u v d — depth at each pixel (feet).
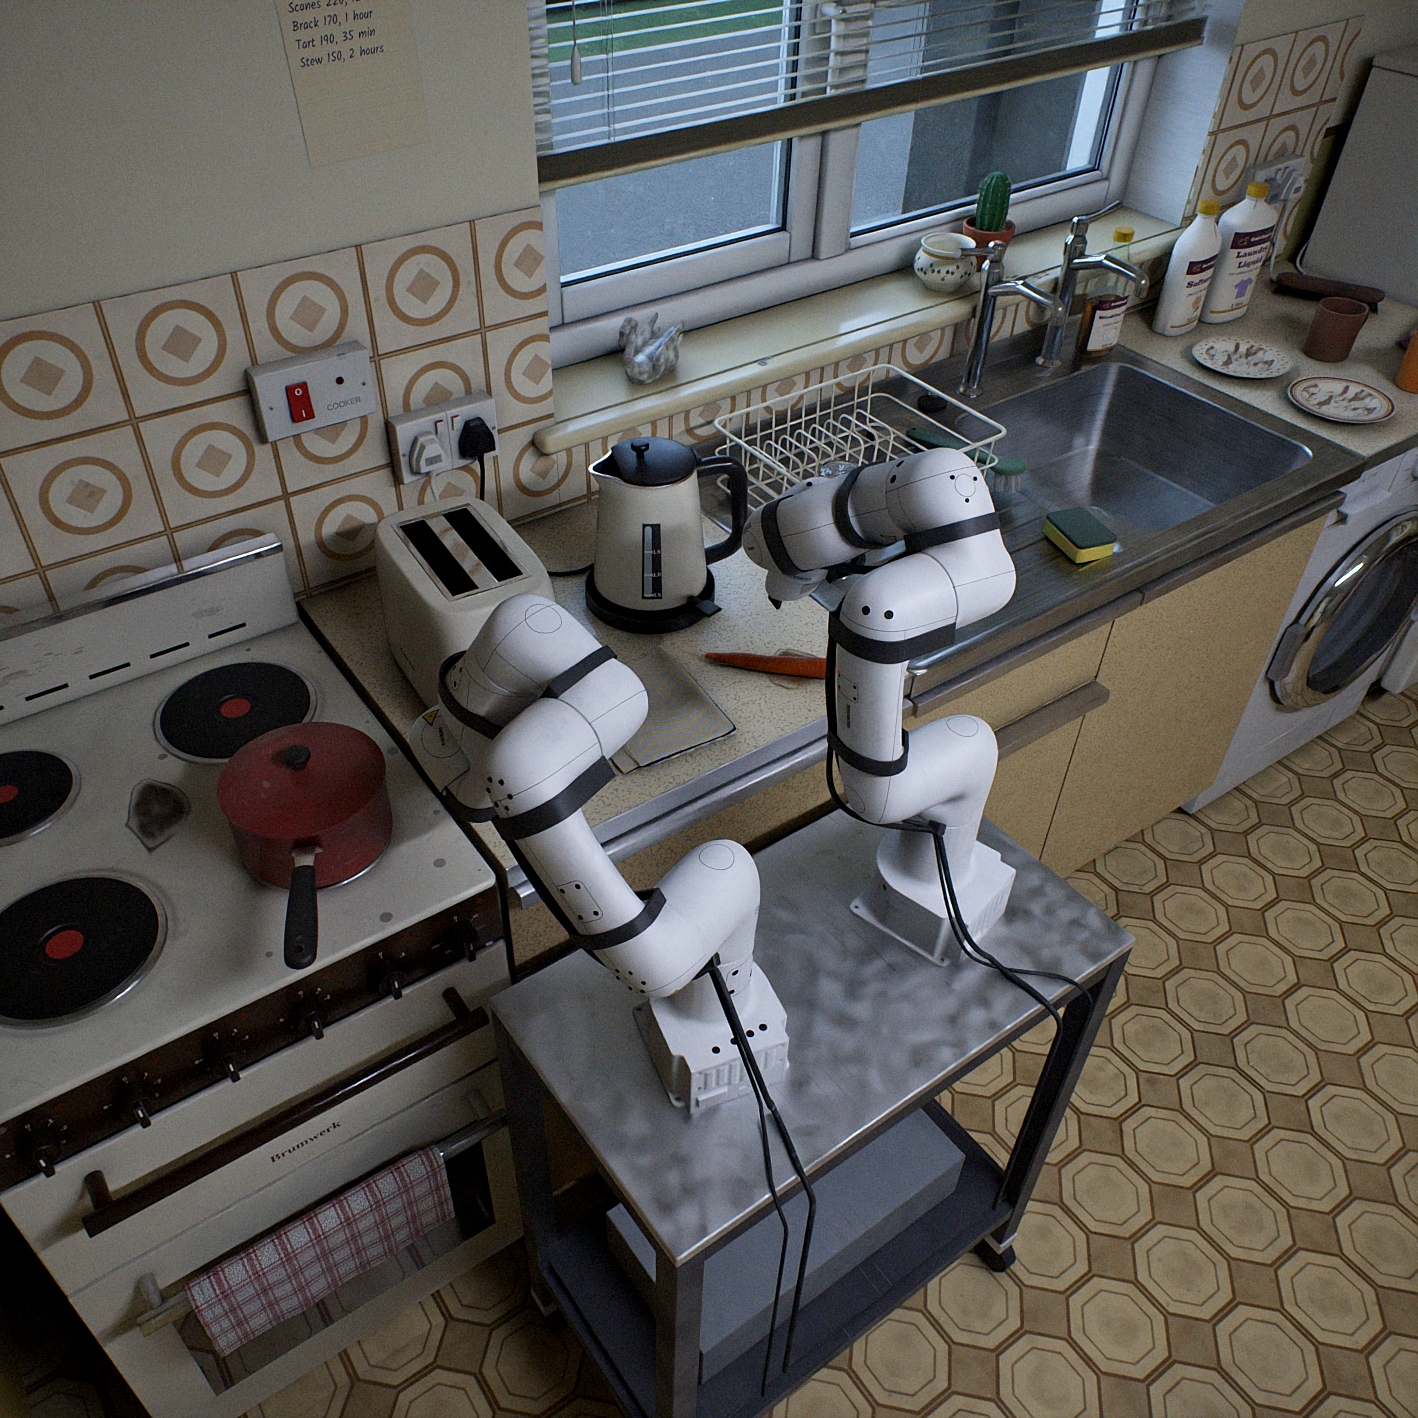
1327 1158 6.790
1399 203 7.980
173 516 5.034
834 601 5.656
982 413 7.097
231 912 4.268
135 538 4.995
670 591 5.365
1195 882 8.268
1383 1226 6.509
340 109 4.547
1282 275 8.189
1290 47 7.458
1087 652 6.207
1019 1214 5.966
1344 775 9.055
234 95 4.325
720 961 3.666
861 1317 5.462
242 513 5.202
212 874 4.396
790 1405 5.821
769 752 4.952
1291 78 7.629
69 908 4.243
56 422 4.572
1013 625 5.521
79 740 4.916
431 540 4.995
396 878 4.389
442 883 4.373
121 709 5.058
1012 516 6.248
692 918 3.488
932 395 7.030
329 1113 4.592
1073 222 6.941
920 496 3.694
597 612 5.503
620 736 3.487
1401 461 7.268
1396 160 7.905
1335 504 6.645
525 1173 5.016
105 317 4.466
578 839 3.293
